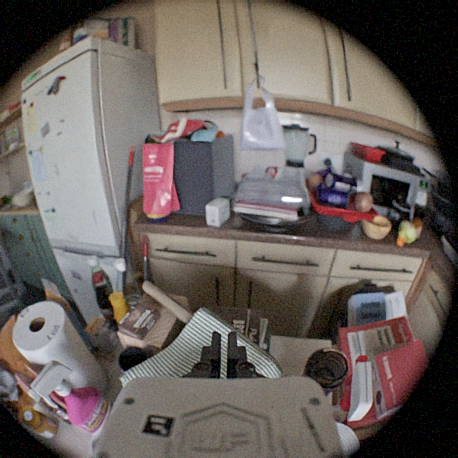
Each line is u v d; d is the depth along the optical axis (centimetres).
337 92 67.9
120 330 49.3
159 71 84.7
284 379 9.3
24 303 175.3
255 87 79.7
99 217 94.7
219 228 85.0
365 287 73.2
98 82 68.5
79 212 96.8
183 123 70.8
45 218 106.8
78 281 125.2
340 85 65.5
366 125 93.1
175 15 65.4
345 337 54.0
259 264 90.3
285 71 71.8
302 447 5.0
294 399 7.8
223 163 93.2
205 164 83.0
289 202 74.4
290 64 69.2
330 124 101.5
